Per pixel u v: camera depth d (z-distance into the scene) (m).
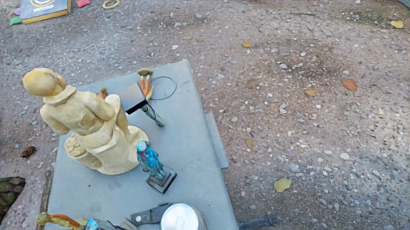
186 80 0.669
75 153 0.460
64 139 0.608
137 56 1.444
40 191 0.999
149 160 0.411
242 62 1.285
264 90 1.149
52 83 0.324
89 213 0.483
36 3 1.920
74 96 0.354
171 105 0.623
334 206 0.805
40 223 0.367
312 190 0.847
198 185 0.486
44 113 0.358
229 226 0.432
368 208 0.788
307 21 1.411
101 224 0.331
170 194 0.483
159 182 0.474
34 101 1.347
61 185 0.531
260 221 0.804
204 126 0.572
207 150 0.530
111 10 1.839
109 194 0.502
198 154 0.527
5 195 0.963
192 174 0.502
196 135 0.557
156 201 0.479
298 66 1.209
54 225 0.479
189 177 0.499
